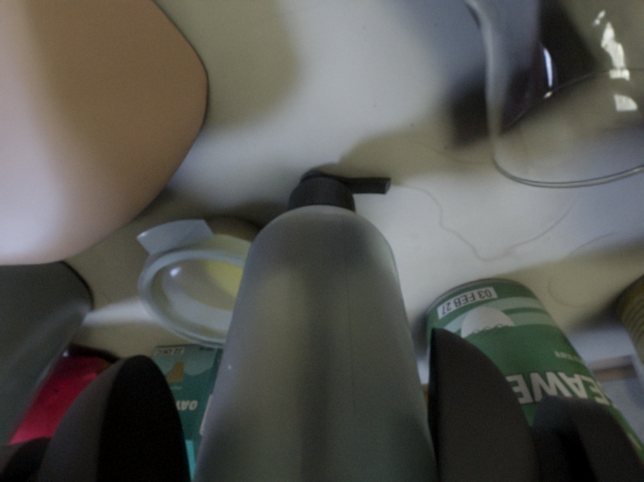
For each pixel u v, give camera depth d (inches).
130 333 9.83
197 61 4.72
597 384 5.73
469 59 4.81
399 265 7.56
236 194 6.50
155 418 2.60
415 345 9.61
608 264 7.30
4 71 3.30
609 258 7.18
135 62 4.00
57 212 4.11
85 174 3.94
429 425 2.65
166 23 4.20
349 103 5.30
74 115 3.67
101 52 3.67
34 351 6.75
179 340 9.94
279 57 4.91
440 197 6.35
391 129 5.54
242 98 5.32
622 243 6.89
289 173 6.16
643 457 4.64
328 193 5.01
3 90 3.40
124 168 4.12
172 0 4.48
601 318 8.55
